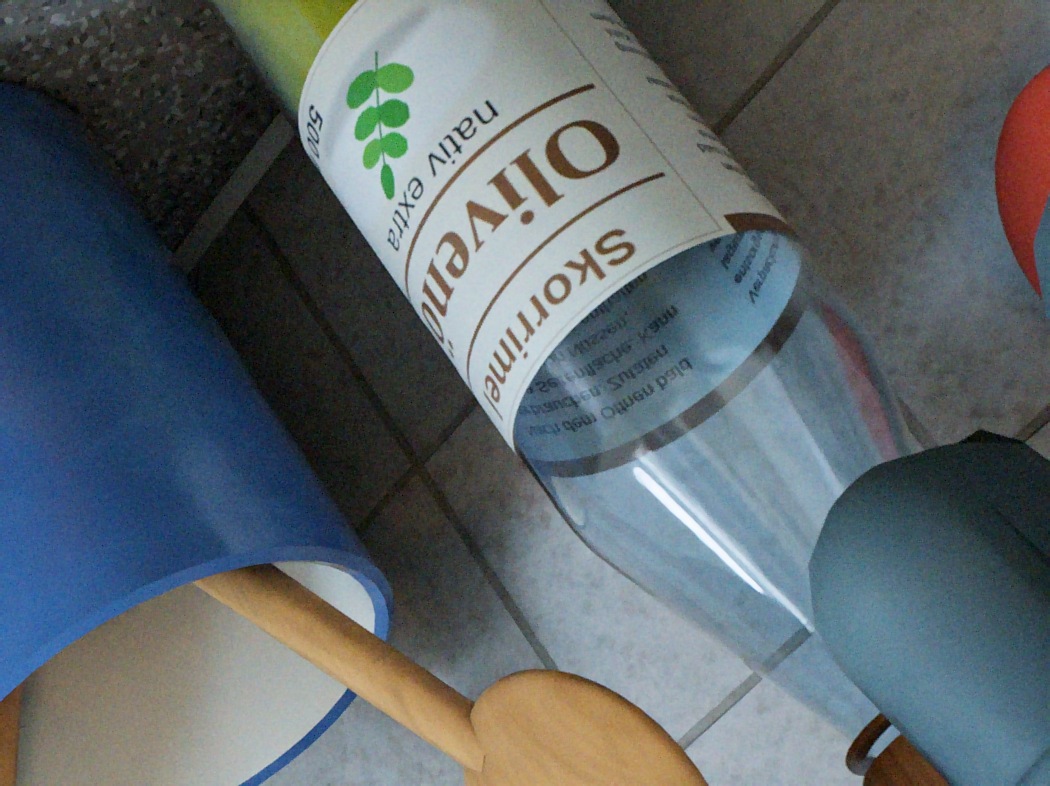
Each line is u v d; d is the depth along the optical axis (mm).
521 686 393
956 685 117
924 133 461
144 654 559
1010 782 117
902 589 119
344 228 573
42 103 530
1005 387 449
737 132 492
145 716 552
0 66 527
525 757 390
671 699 504
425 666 554
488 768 401
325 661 440
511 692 395
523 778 391
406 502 558
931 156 460
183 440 467
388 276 563
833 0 476
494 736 398
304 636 445
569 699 381
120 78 548
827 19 477
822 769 477
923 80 461
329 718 530
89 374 473
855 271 472
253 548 453
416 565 556
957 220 456
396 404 561
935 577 118
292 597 453
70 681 557
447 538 549
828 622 124
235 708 545
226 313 603
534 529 531
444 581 550
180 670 554
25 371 473
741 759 491
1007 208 416
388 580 563
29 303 482
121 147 569
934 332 459
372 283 566
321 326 579
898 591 119
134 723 552
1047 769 114
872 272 469
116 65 544
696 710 499
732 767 493
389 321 562
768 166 487
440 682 421
